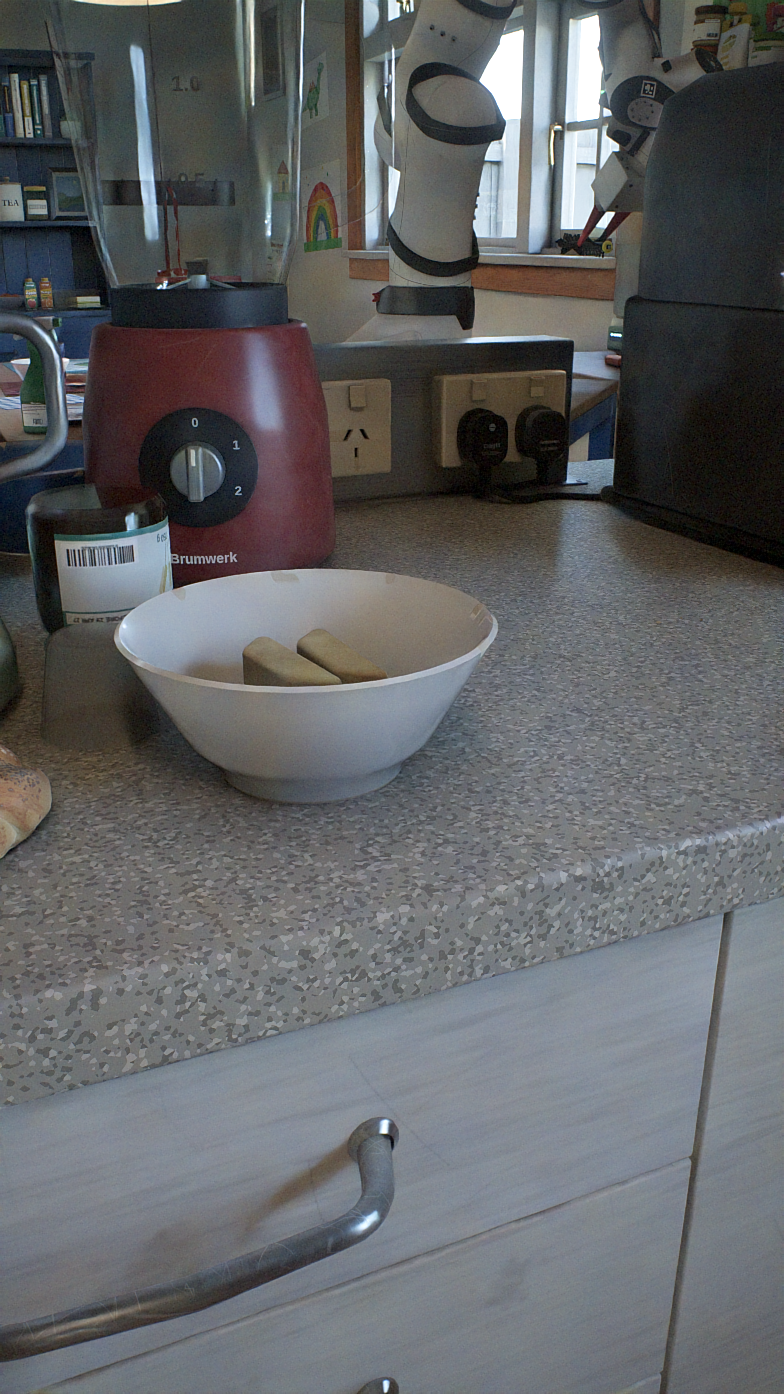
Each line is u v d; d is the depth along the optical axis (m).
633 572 0.751
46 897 0.383
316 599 0.523
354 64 3.733
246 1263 0.373
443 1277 0.477
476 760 0.483
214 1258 0.421
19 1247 0.384
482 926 0.391
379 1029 0.415
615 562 0.774
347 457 0.899
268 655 0.461
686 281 0.777
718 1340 0.581
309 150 4.263
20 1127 0.368
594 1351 0.540
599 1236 0.510
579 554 0.794
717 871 0.429
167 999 0.350
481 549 0.806
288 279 4.687
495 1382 0.517
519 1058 0.449
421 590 0.508
